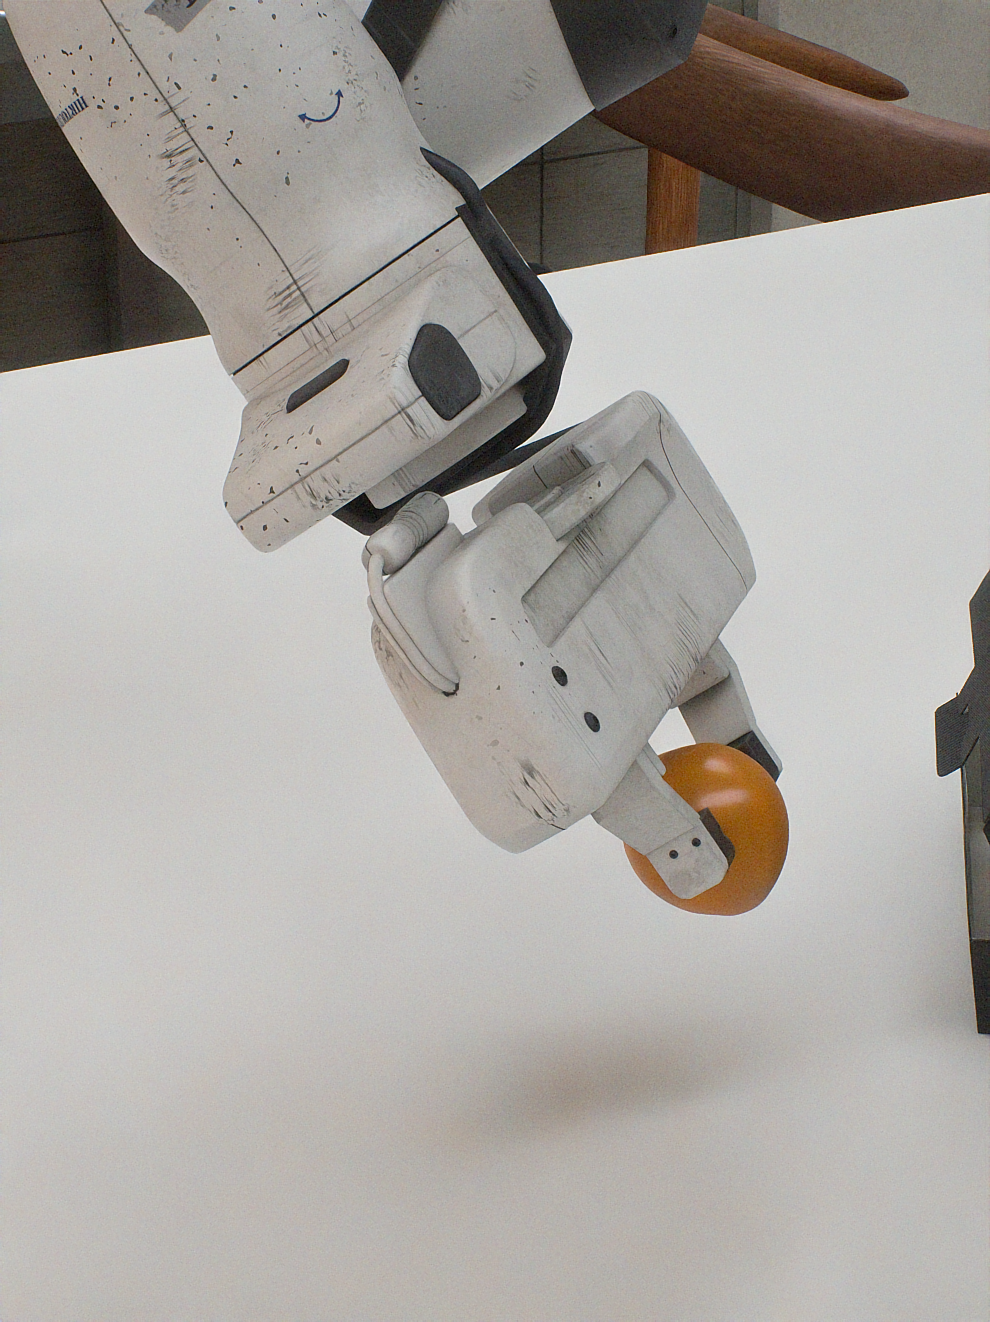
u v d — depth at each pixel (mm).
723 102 2113
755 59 2092
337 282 794
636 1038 924
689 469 916
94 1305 805
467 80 858
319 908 997
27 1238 833
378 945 976
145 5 785
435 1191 852
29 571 1252
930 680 1154
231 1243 830
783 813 851
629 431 870
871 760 1093
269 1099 895
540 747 758
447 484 842
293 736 1113
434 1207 845
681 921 989
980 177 2015
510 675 757
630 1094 896
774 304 1564
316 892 1007
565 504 819
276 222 795
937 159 2016
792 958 967
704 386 1452
